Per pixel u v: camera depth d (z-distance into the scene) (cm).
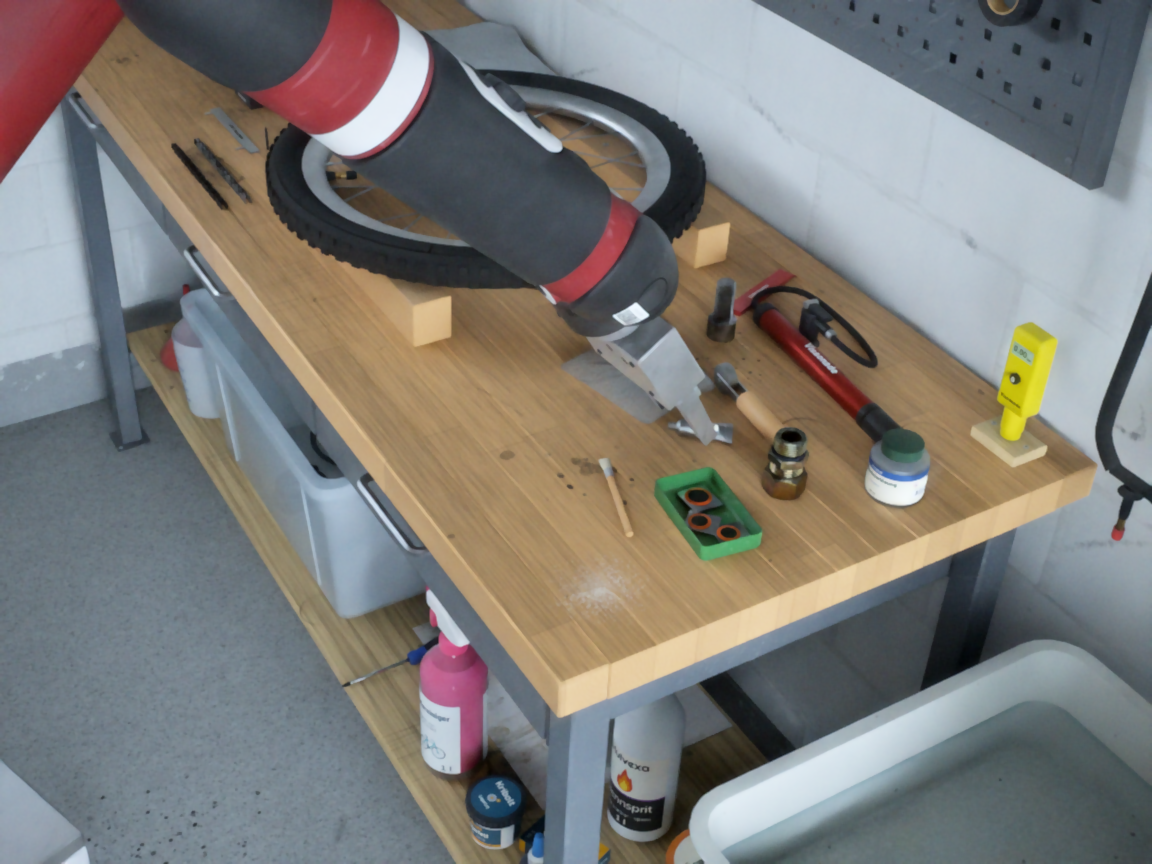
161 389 259.1
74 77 96.6
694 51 184.3
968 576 151.4
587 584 125.5
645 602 124.0
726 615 123.2
